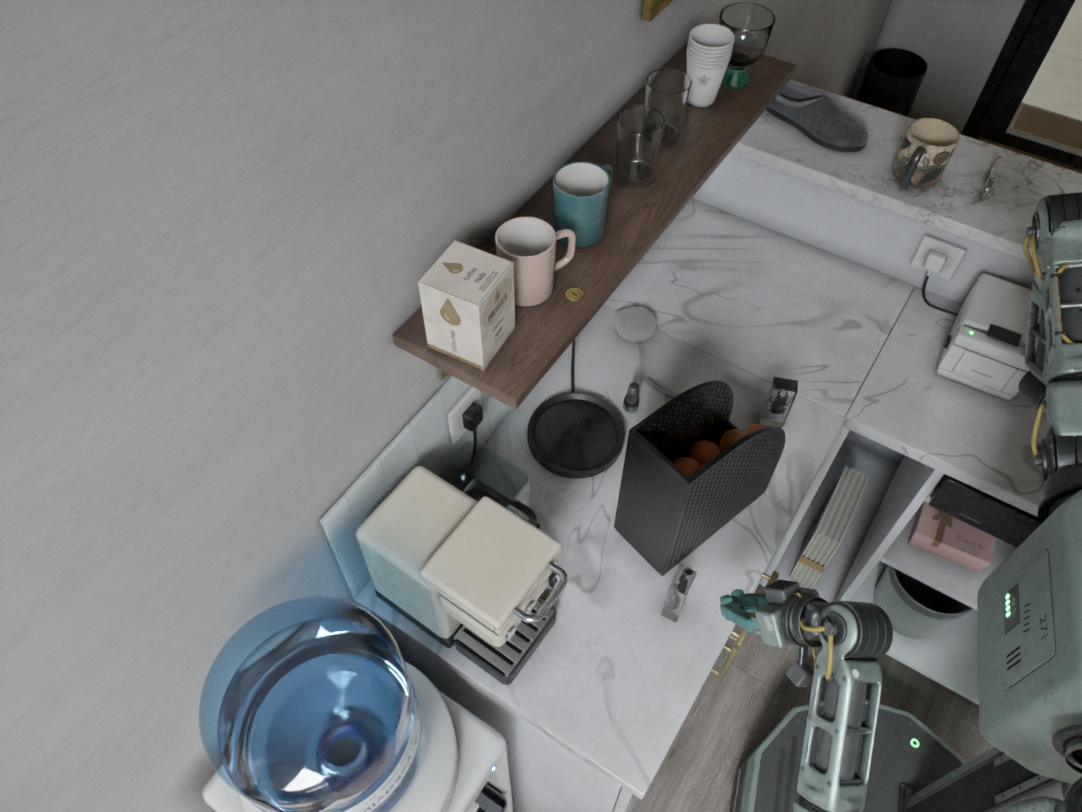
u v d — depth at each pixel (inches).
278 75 29.08
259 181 30.58
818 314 68.27
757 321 67.88
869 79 121.27
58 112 22.98
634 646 51.63
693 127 53.85
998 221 63.20
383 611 53.21
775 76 57.25
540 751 53.52
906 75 124.25
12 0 20.70
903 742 71.87
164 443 32.56
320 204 34.05
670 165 51.51
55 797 36.82
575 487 58.60
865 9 108.21
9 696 31.56
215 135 27.93
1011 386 61.21
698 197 76.74
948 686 81.39
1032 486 58.21
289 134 30.80
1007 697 38.13
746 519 56.90
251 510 39.78
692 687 50.07
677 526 48.92
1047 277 44.13
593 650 51.51
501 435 61.36
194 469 34.82
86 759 37.51
